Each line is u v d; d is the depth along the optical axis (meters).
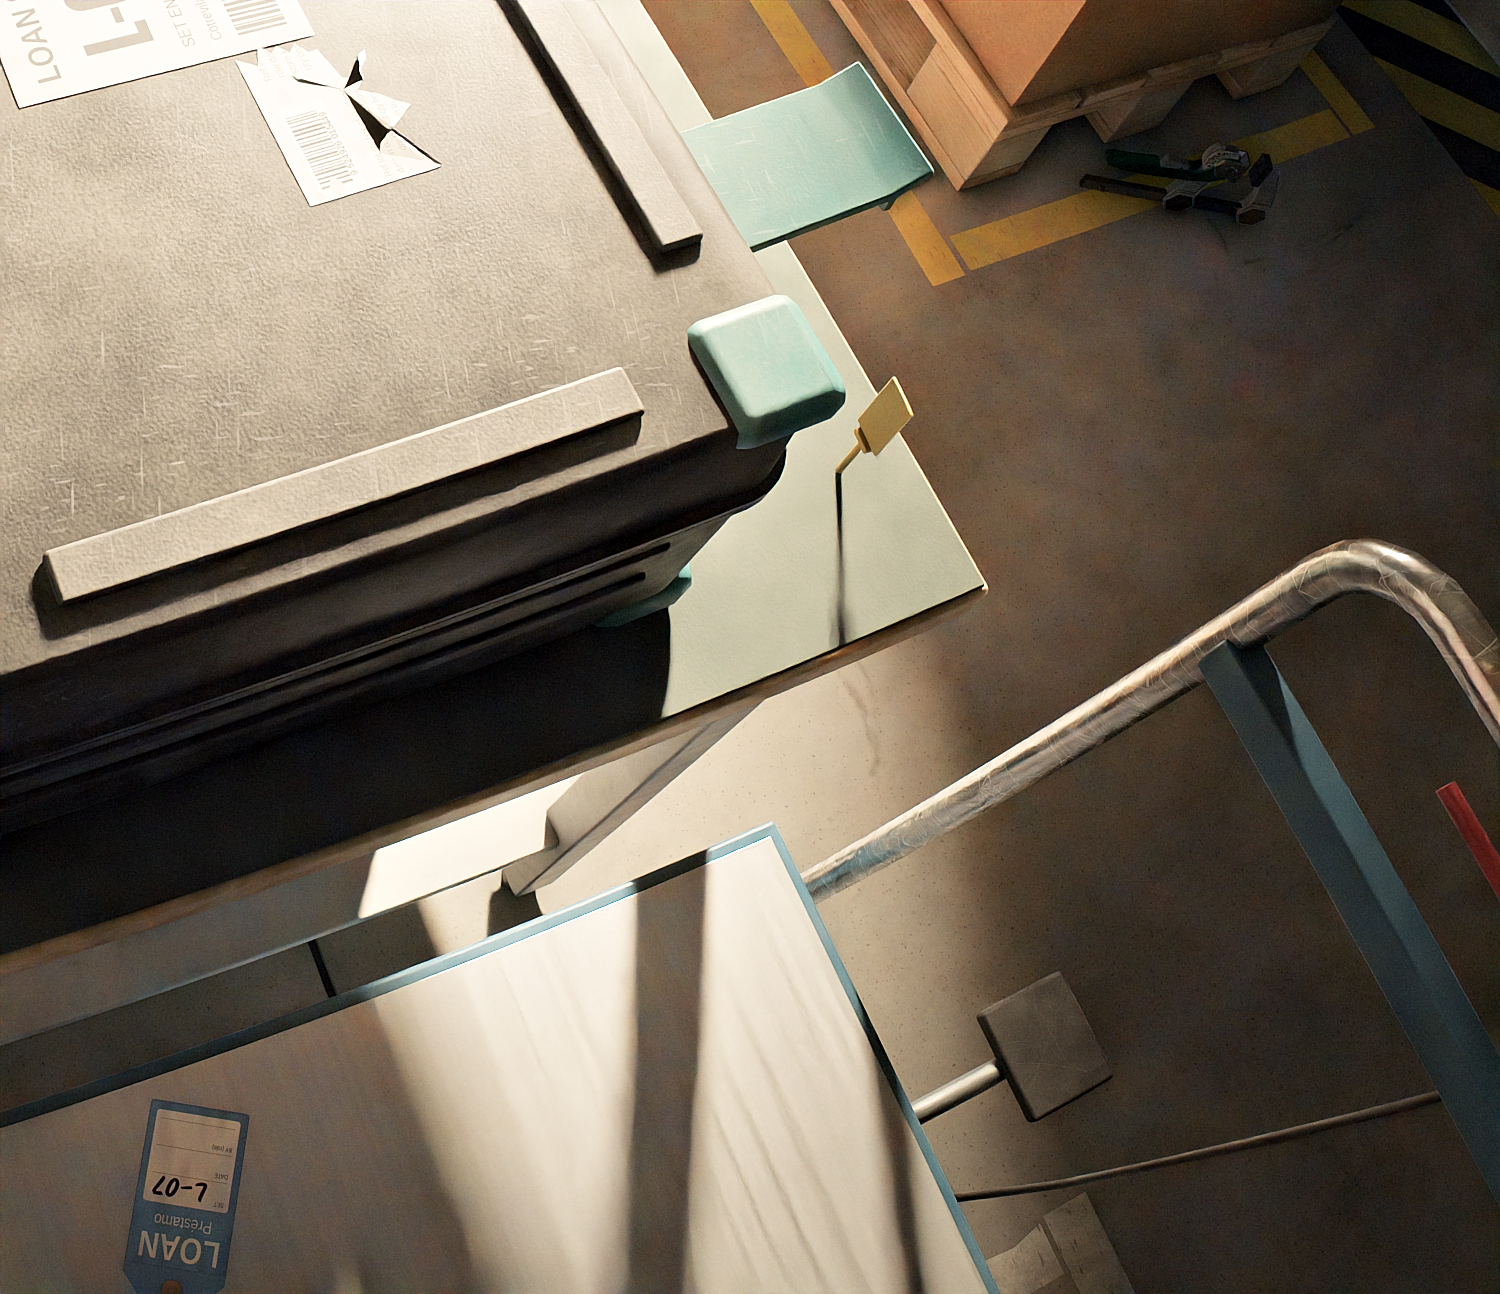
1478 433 1.862
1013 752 0.918
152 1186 0.934
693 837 1.531
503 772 0.771
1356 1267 1.305
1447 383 1.902
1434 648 1.690
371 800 0.759
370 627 0.645
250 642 0.609
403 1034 1.000
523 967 1.030
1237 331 1.923
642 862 1.515
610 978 1.029
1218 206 2.004
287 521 0.598
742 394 0.643
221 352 0.641
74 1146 0.945
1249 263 1.985
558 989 1.023
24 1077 1.362
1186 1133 1.380
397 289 0.663
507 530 0.618
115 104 0.704
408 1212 0.937
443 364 0.646
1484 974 1.473
